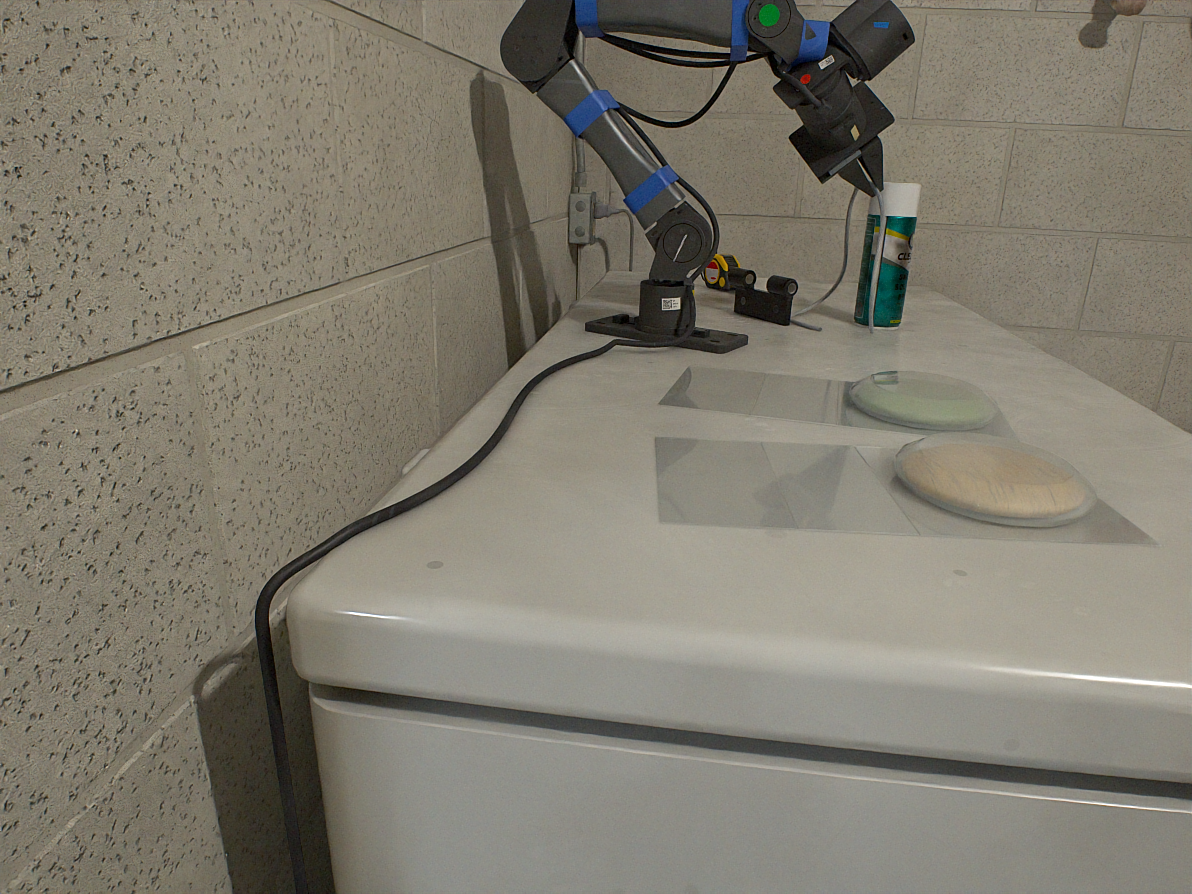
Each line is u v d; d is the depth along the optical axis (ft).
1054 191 5.059
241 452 1.612
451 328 2.931
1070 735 1.076
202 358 1.458
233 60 1.469
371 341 2.220
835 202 5.292
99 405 1.206
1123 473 1.788
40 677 1.122
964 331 3.386
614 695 1.168
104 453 1.224
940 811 1.151
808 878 1.231
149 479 1.335
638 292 4.148
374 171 2.146
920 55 4.926
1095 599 1.242
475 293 3.205
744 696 1.134
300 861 1.463
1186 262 5.070
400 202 2.347
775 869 1.234
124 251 1.231
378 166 2.169
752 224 5.424
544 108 4.207
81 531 1.186
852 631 1.143
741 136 5.243
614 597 1.219
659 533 1.435
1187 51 4.673
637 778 1.214
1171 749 1.060
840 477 1.720
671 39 5.112
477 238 3.167
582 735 1.227
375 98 2.112
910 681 1.089
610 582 1.262
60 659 1.159
